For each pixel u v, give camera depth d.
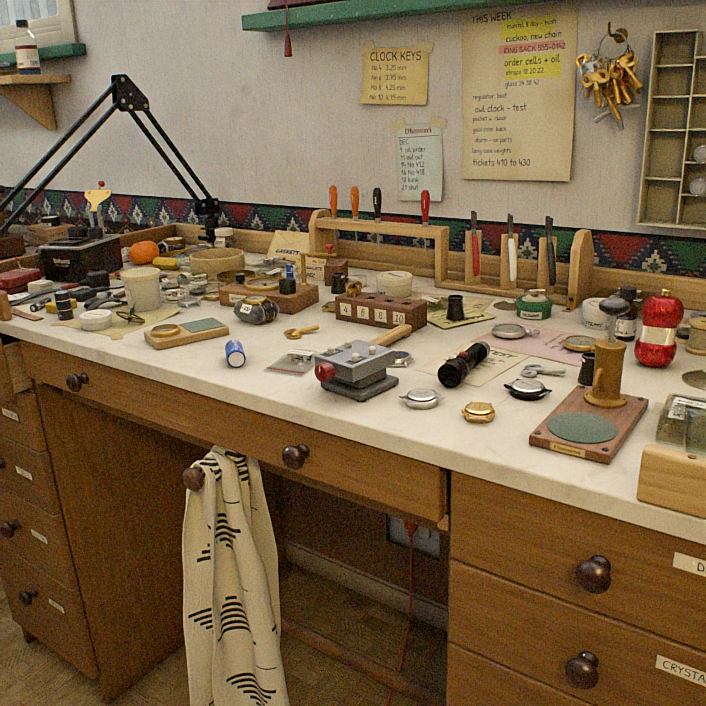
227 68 1.578
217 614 1.037
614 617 0.668
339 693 1.543
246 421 0.906
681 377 0.867
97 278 1.390
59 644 1.538
